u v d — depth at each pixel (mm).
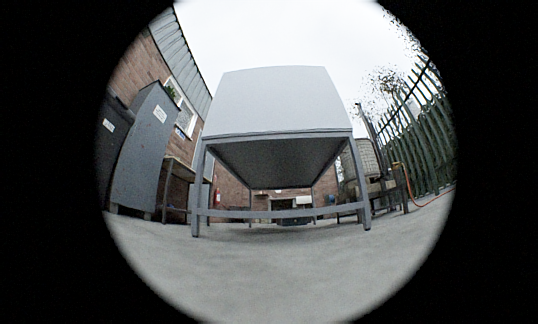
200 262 334
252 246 714
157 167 1210
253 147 1273
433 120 1914
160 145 1274
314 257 438
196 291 153
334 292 164
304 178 2270
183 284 163
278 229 1955
